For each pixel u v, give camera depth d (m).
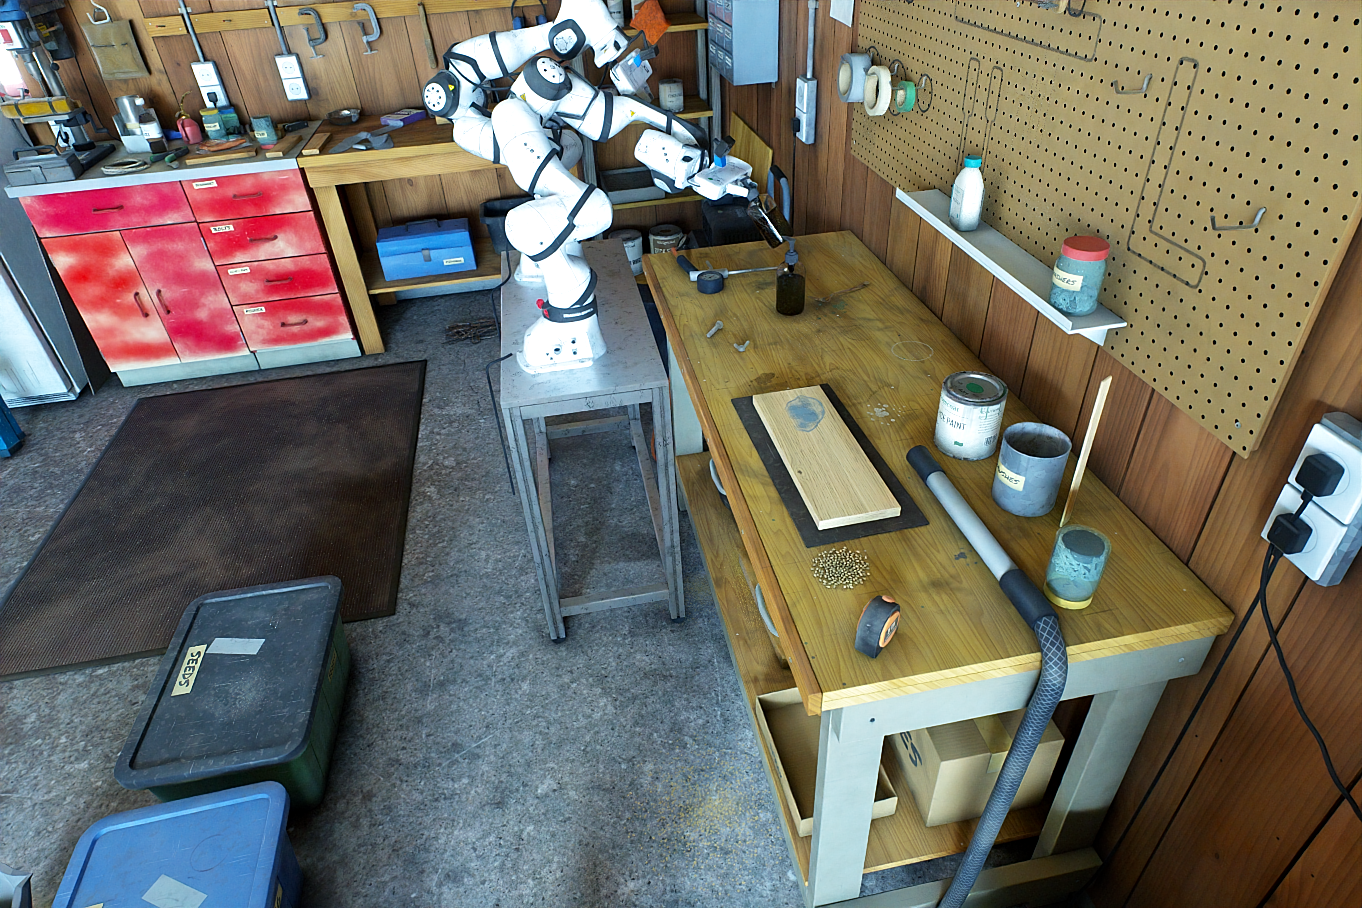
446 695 2.201
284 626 2.068
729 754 2.009
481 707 2.163
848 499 1.347
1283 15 0.904
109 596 2.579
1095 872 1.545
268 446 3.230
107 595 2.583
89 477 3.122
